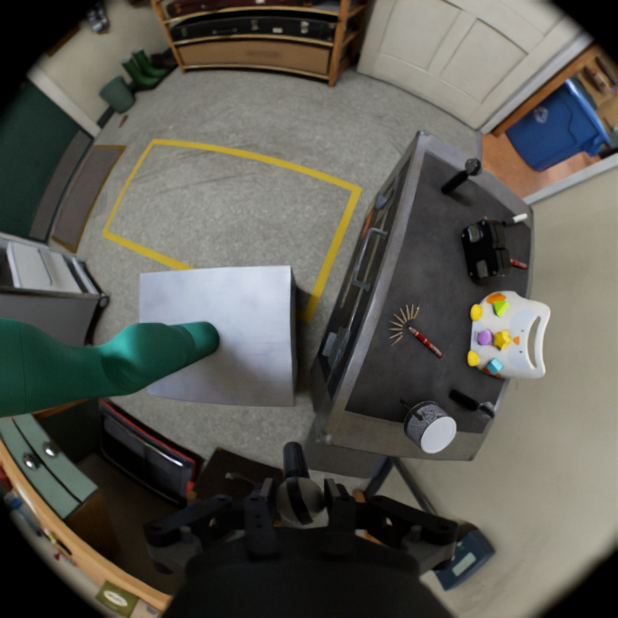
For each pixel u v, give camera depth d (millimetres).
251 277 550
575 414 268
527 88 537
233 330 544
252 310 549
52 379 95
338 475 1003
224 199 964
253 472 865
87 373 168
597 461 146
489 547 242
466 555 264
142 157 904
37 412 321
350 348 428
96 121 734
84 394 154
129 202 902
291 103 998
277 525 587
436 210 411
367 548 52
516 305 320
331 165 1016
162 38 632
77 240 845
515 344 303
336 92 1026
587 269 331
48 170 545
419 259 405
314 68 889
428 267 406
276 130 990
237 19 487
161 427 913
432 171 413
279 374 554
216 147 956
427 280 406
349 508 80
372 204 835
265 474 884
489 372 388
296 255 996
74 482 252
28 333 75
